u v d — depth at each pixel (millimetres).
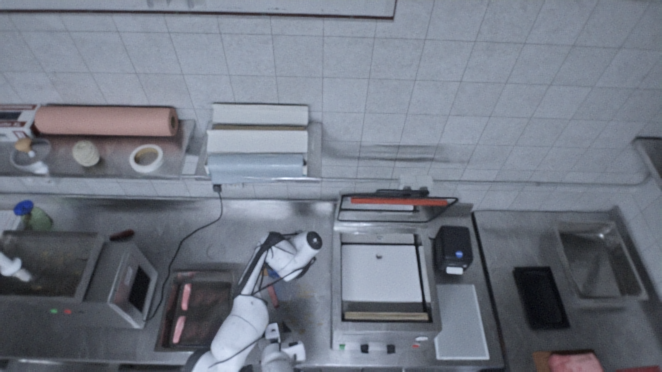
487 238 1808
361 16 1136
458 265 1636
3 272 1312
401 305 1423
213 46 1187
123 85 1307
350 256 1531
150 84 1304
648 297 1580
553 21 1112
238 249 1738
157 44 1181
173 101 1364
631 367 1489
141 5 1069
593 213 1905
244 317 1114
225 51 1202
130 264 1401
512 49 1189
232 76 1278
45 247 1381
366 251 1545
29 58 1218
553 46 1178
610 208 1898
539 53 1199
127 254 1388
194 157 1606
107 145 1347
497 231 1831
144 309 1519
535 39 1160
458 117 1419
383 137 1506
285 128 1341
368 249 1551
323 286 1651
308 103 1370
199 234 1776
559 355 1453
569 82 1287
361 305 1419
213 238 1766
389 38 1164
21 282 1303
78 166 1290
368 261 1521
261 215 1844
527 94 1330
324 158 1608
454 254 1611
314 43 1179
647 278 1661
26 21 1115
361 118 1427
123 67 1248
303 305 1601
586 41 1162
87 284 1307
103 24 1126
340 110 1396
